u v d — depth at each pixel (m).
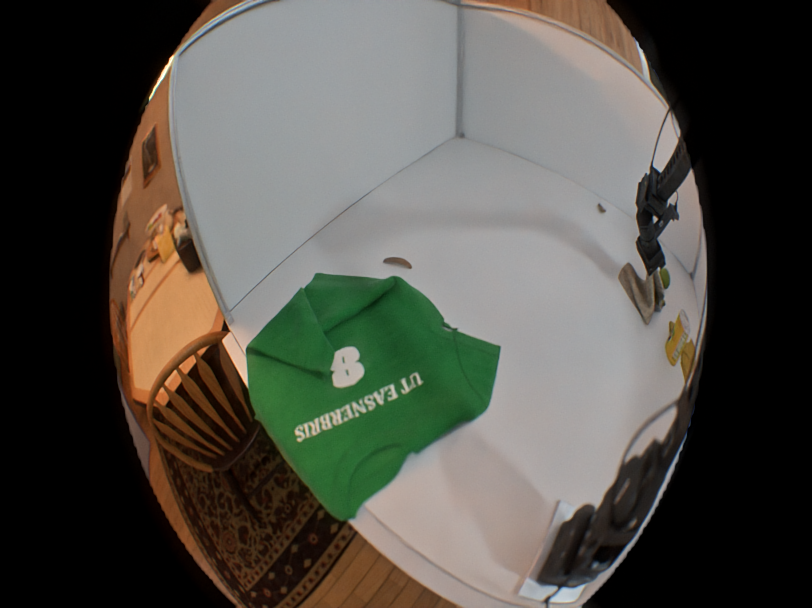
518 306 0.561
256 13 0.334
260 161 0.524
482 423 0.410
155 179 1.764
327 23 0.504
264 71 0.436
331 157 0.701
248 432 0.846
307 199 0.683
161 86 1.144
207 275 0.471
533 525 0.294
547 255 0.667
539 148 1.024
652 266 0.455
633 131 0.663
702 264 0.433
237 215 0.518
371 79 0.707
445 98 1.062
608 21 0.592
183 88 0.270
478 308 0.561
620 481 0.184
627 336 0.484
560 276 0.616
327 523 1.016
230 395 0.939
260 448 1.219
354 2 0.528
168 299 0.846
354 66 0.637
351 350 0.499
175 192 2.152
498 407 0.425
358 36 0.599
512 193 0.875
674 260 0.674
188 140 0.342
